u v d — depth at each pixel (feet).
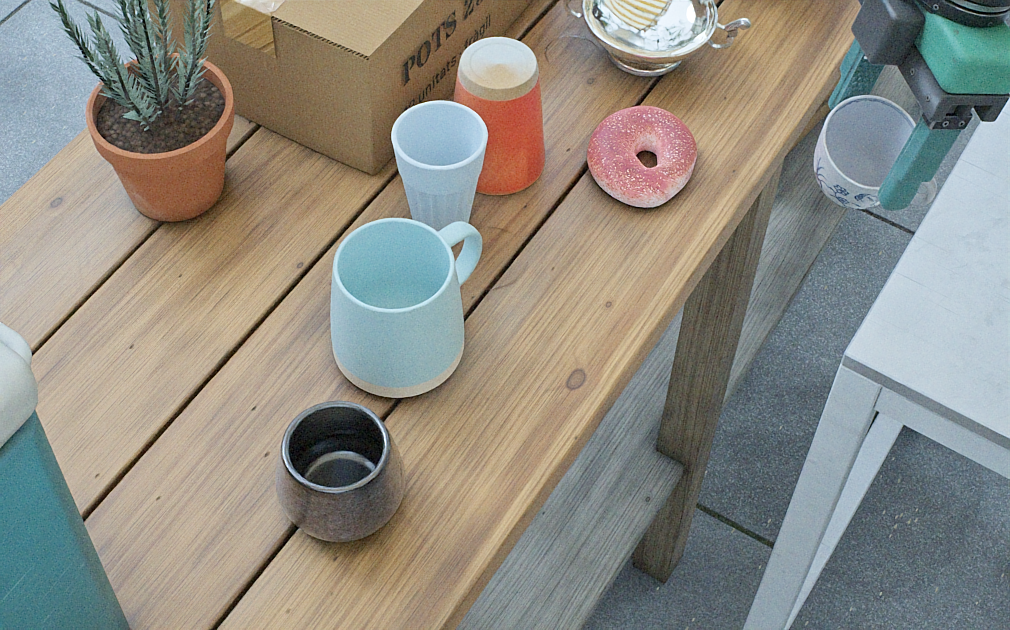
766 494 6.242
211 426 3.308
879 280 6.974
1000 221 3.769
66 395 3.351
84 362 3.409
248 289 3.551
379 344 3.196
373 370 3.270
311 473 3.202
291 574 3.083
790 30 4.161
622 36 4.042
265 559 3.107
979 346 3.518
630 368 3.454
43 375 3.384
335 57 3.505
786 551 4.264
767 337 5.630
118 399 3.347
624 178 3.697
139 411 3.328
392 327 3.153
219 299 3.531
